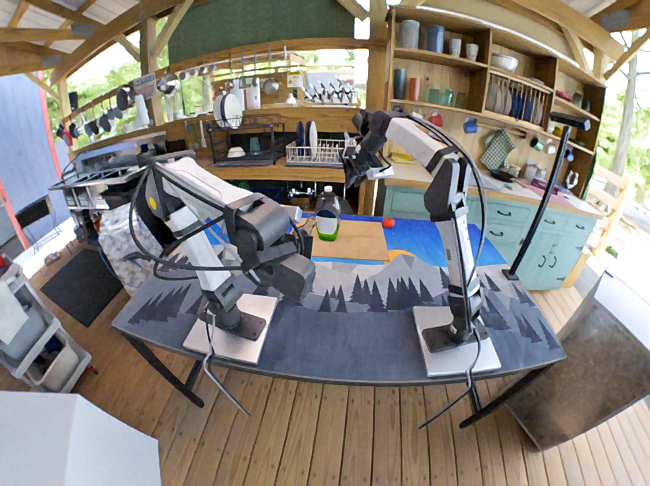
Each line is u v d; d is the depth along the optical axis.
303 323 0.603
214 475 0.647
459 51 1.132
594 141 1.057
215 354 0.487
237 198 0.317
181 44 1.531
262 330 0.556
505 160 1.467
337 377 0.472
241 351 0.499
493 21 1.138
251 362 0.481
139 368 1.041
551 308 1.445
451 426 0.872
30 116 1.519
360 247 0.909
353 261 0.840
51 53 1.105
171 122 1.776
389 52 1.157
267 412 0.968
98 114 21.815
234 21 1.427
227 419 0.907
